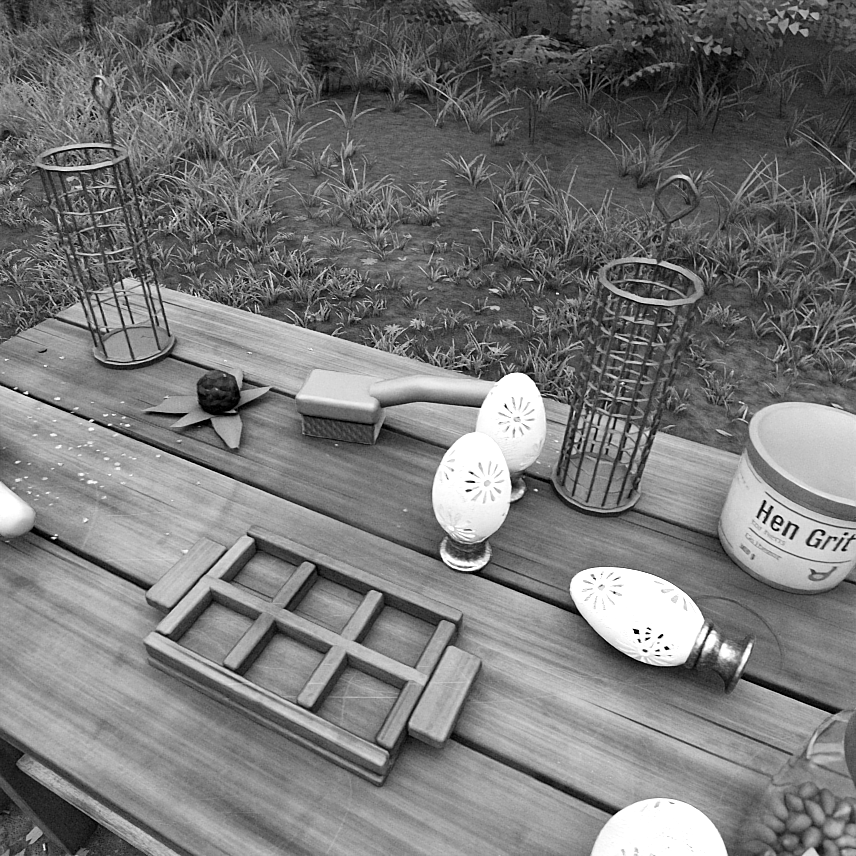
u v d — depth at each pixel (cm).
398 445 58.3
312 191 325.7
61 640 41.7
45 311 222.1
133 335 70.1
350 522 51.2
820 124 404.2
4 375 64.7
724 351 217.3
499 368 203.9
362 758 34.5
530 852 33.1
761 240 284.3
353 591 44.7
